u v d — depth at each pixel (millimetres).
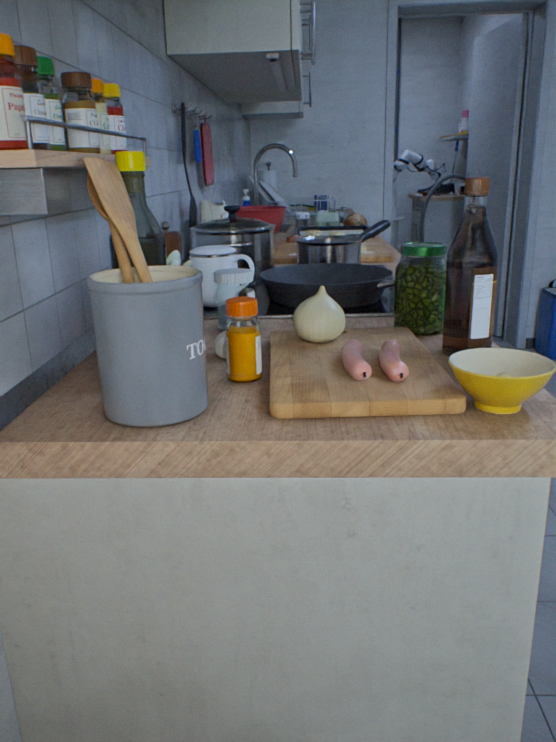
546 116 3724
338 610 681
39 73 709
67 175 900
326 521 649
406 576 664
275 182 3780
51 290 839
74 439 641
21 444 638
